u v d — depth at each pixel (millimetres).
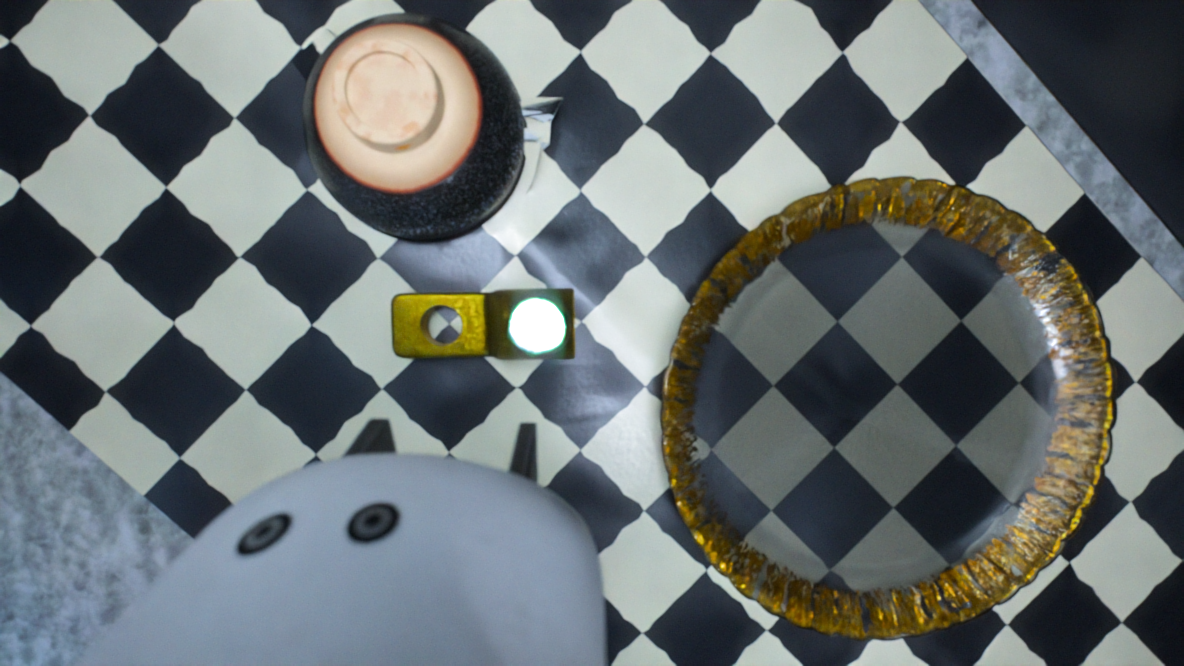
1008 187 204
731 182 198
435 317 196
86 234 187
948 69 200
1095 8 171
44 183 185
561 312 147
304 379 195
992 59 201
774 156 198
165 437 193
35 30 182
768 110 196
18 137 184
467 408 198
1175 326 211
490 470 76
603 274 196
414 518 62
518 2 190
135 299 190
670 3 193
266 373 194
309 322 193
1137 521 216
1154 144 189
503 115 172
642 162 195
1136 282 209
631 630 208
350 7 187
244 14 185
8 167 184
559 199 195
